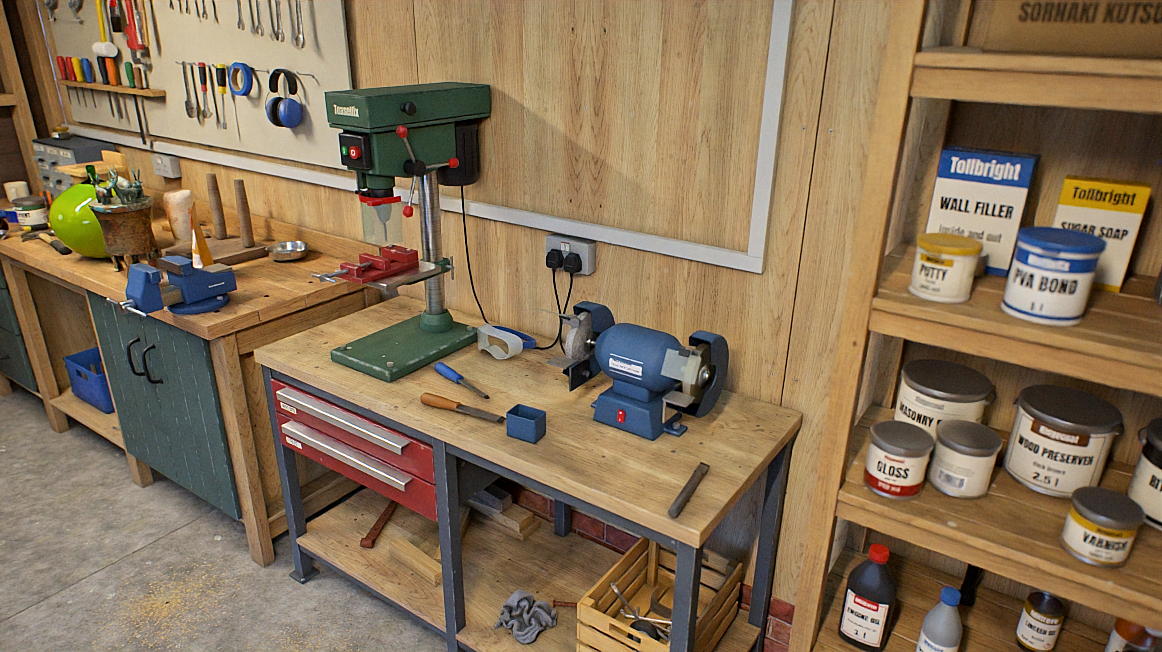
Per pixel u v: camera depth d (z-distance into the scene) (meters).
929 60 1.080
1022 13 1.067
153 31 2.911
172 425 2.511
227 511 2.475
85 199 2.505
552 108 2.004
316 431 2.109
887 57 1.110
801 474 1.920
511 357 2.130
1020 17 1.069
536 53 1.978
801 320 1.788
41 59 3.495
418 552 2.266
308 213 2.760
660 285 1.984
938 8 1.431
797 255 1.743
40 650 2.167
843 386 1.311
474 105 2.048
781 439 1.746
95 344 3.373
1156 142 1.308
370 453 1.987
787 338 1.823
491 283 2.337
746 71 1.677
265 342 2.318
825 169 1.646
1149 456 1.292
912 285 1.254
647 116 1.851
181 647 2.186
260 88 2.642
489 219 2.258
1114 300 1.238
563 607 2.127
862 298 1.243
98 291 2.442
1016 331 1.126
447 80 2.181
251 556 2.526
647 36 1.786
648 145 1.875
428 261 2.134
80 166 2.917
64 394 3.246
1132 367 1.065
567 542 2.389
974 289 1.278
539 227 2.125
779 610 2.095
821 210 1.679
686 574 1.483
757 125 1.701
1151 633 1.338
